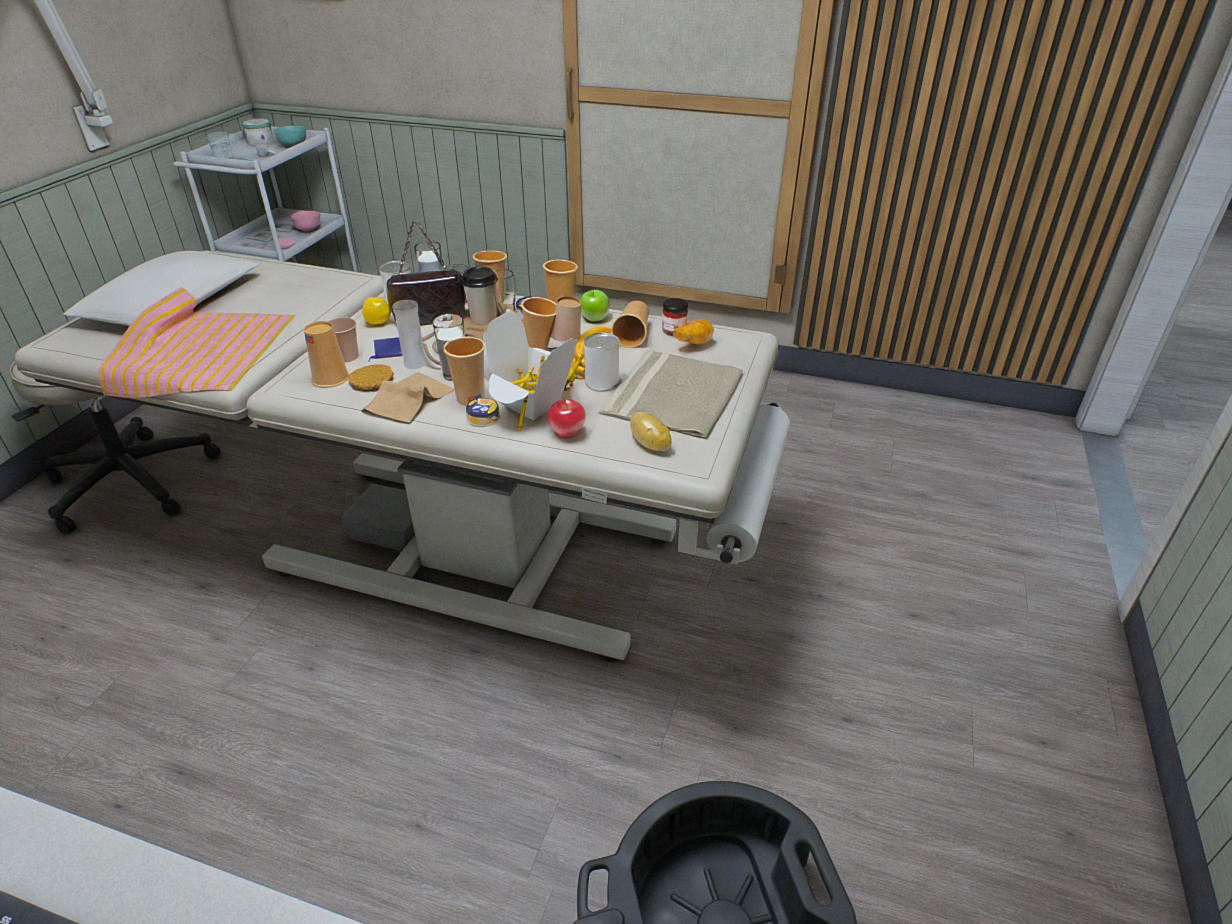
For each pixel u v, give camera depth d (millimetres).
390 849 1747
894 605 2308
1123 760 1913
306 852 1742
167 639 2215
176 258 2263
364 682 2098
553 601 2323
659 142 2930
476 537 2236
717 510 1616
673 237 3123
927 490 2722
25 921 800
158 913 821
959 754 1927
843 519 2605
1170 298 2645
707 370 1932
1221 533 1797
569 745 1949
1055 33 2412
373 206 3507
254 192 3509
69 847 876
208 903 829
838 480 2767
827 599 2327
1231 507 1776
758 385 1921
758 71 2692
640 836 1606
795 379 3297
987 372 3078
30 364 2040
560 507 2550
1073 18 2369
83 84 2615
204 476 2793
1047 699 2051
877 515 2621
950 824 1788
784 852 1579
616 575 2406
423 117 3193
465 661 2152
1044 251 2769
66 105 2652
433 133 3222
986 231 2791
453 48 3010
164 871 855
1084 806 1821
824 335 3200
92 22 2683
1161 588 2045
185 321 2159
